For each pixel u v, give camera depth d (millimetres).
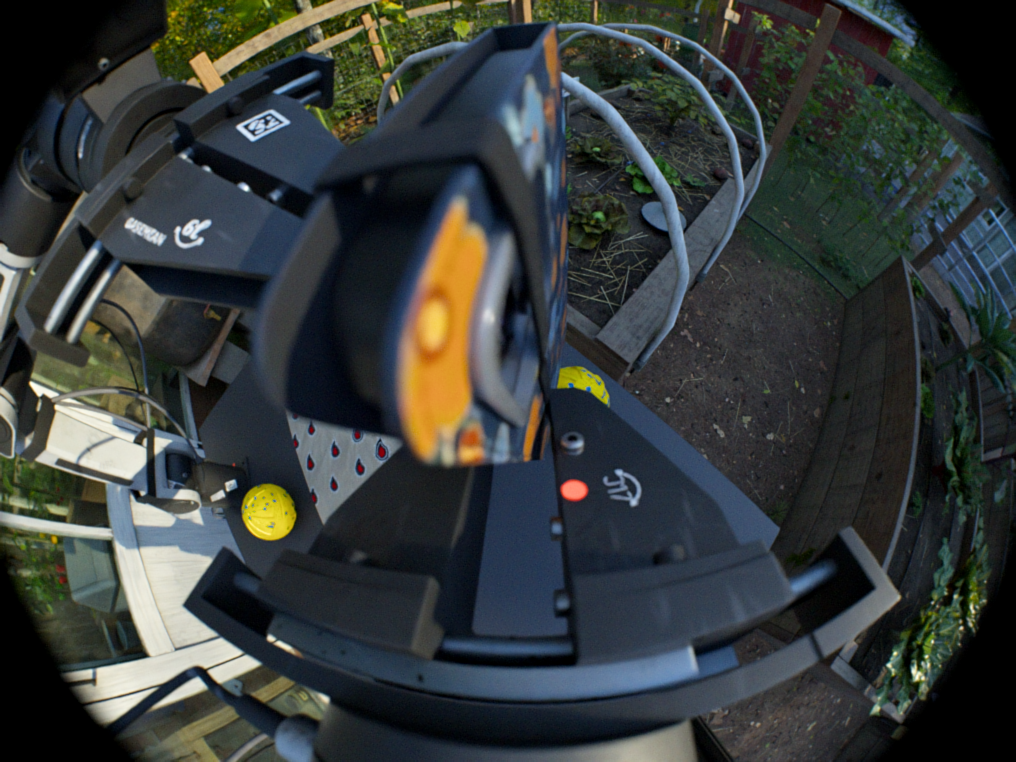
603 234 778
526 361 53
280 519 279
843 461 654
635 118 1105
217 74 475
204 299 55
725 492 287
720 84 2392
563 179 67
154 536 402
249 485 345
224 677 272
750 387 1037
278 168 51
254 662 388
